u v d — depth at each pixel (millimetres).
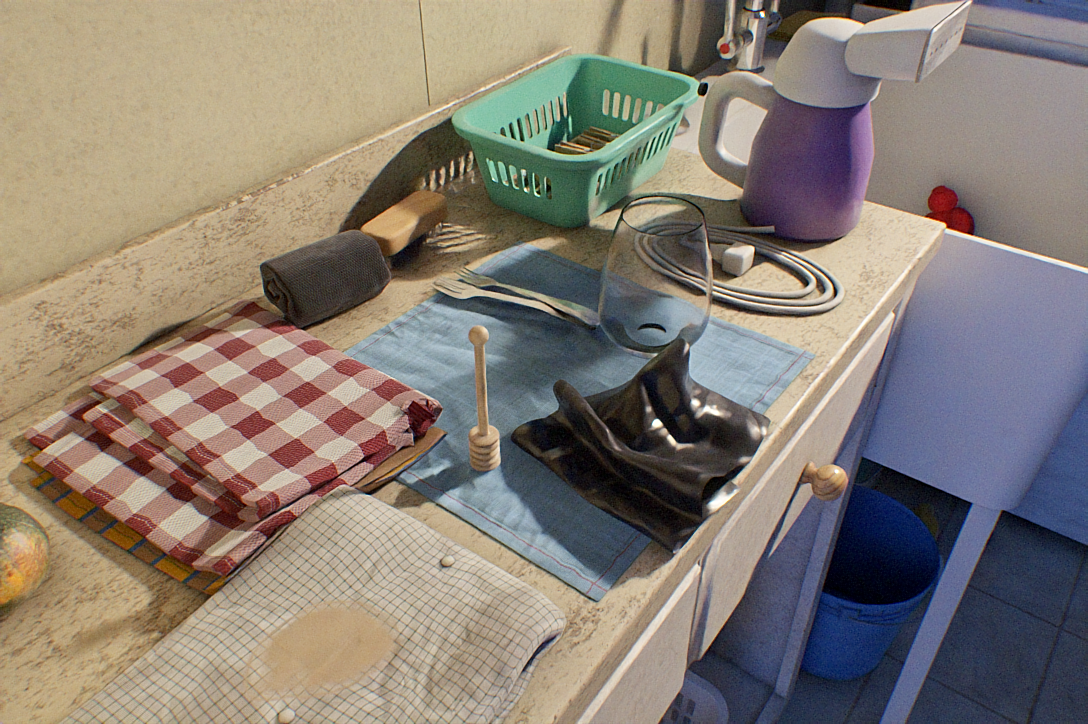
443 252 811
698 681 1068
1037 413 958
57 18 574
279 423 597
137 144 648
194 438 585
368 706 450
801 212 807
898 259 806
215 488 556
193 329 700
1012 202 1396
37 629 495
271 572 504
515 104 902
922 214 1484
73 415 624
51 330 629
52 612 504
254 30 691
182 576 520
